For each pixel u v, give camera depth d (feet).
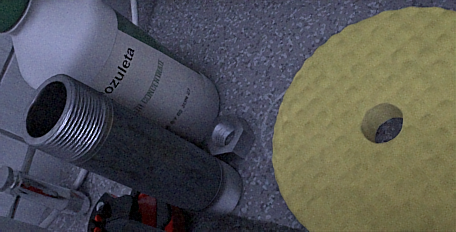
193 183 1.092
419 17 1.033
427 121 0.942
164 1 1.692
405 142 0.956
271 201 1.166
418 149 0.933
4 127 1.512
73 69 1.045
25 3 1.001
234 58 1.407
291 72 1.275
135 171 0.986
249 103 1.314
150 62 1.166
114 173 0.972
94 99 0.905
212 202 1.154
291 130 1.110
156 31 1.655
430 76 0.977
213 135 1.272
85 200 1.490
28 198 1.368
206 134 1.284
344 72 1.091
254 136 1.260
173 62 1.242
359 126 1.019
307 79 1.140
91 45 1.045
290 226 1.115
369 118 1.042
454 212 0.861
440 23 1.007
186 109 1.264
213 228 1.230
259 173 1.214
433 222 0.873
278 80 1.289
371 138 1.055
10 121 1.523
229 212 1.211
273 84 1.293
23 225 0.714
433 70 0.976
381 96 1.017
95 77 1.079
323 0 1.304
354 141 1.017
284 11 1.367
